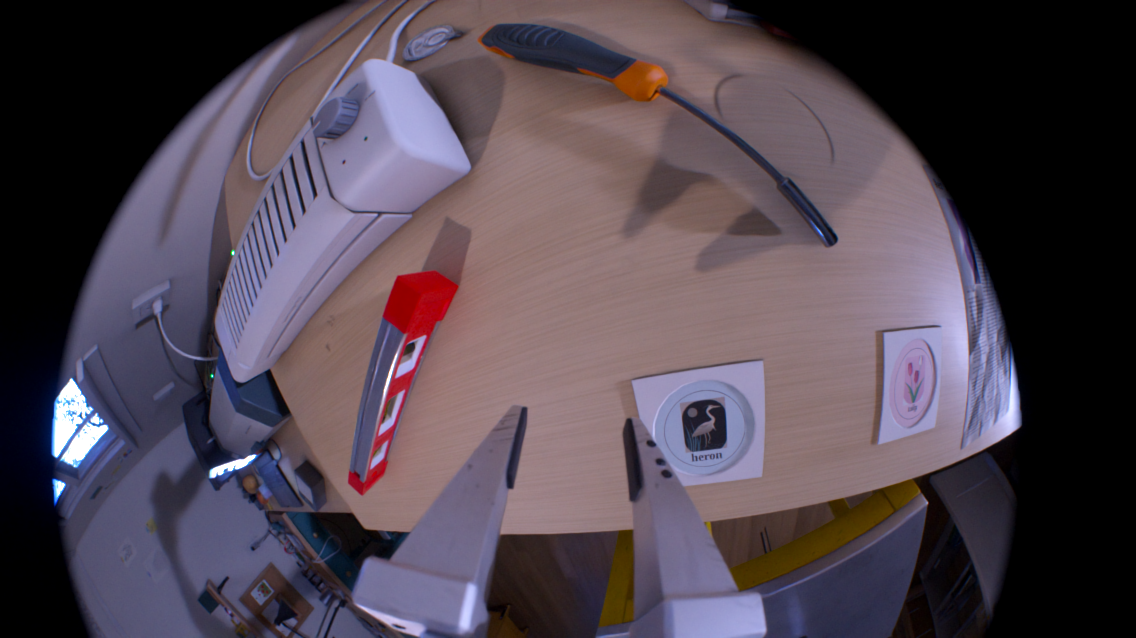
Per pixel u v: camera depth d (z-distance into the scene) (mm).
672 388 166
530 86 84
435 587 55
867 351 100
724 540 1268
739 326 134
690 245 121
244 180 140
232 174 130
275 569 1349
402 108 68
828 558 173
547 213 135
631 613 324
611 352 169
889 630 165
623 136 95
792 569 202
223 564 1031
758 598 52
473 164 125
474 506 75
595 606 1909
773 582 209
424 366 218
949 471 450
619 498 225
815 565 181
